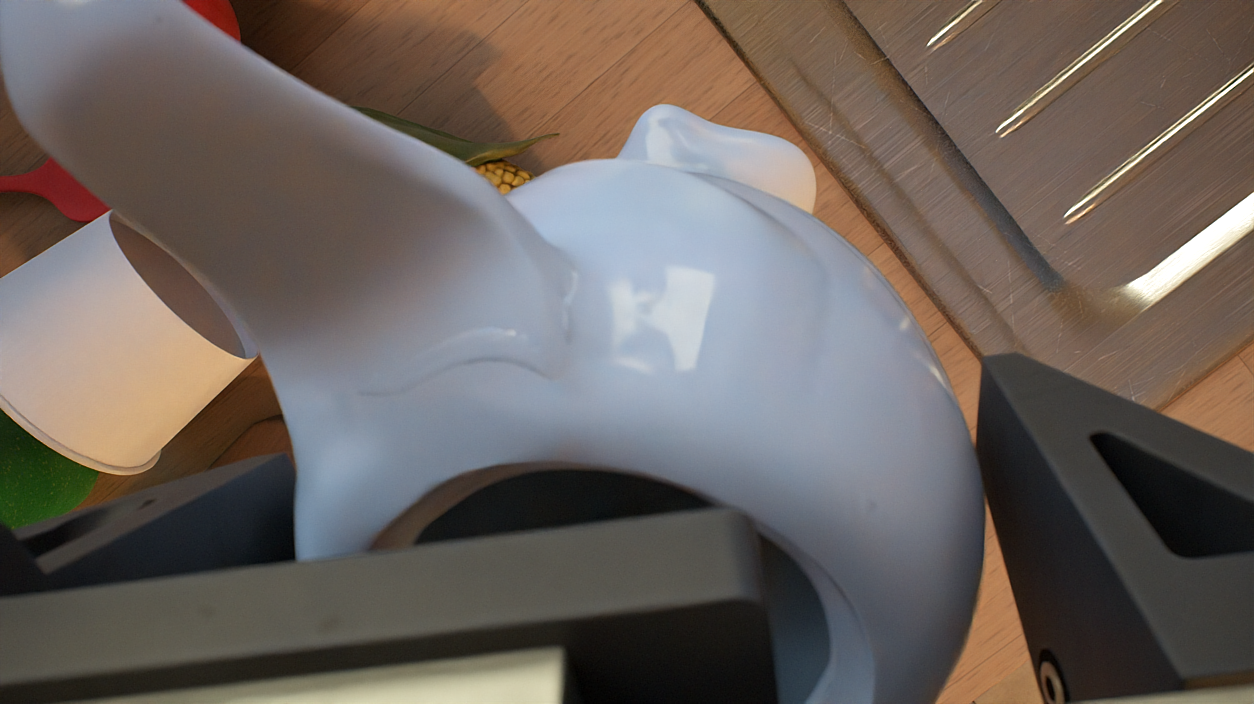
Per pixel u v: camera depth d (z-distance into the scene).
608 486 0.157
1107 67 0.357
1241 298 0.358
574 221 0.091
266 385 0.383
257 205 0.075
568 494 0.154
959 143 0.363
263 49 0.369
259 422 0.370
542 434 0.079
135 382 0.312
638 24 0.361
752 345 0.080
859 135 0.358
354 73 0.368
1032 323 0.363
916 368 0.092
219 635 0.053
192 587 0.057
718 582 0.050
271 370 0.092
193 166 0.071
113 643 0.054
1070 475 0.086
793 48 0.356
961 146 0.363
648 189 0.096
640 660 0.052
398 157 0.075
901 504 0.083
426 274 0.082
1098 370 0.363
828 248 0.100
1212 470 0.084
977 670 0.382
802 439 0.079
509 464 0.082
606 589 0.051
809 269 0.090
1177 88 0.357
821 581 0.088
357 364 0.087
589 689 0.054
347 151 0.073
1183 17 0.354
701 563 0.052
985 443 0.109
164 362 0.314
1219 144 0.358
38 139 0.069
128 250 0.334
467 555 0.055
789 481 0.078
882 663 0.088
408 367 0.083
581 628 0.051
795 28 0.355
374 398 0.085
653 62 0.362
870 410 0.083
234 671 0.052
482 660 0.052
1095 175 0.362
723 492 0.078
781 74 0.356
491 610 0.051
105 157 0.069
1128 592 0.074
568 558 0.054
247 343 0.369
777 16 0.355
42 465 0.343
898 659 0.088
